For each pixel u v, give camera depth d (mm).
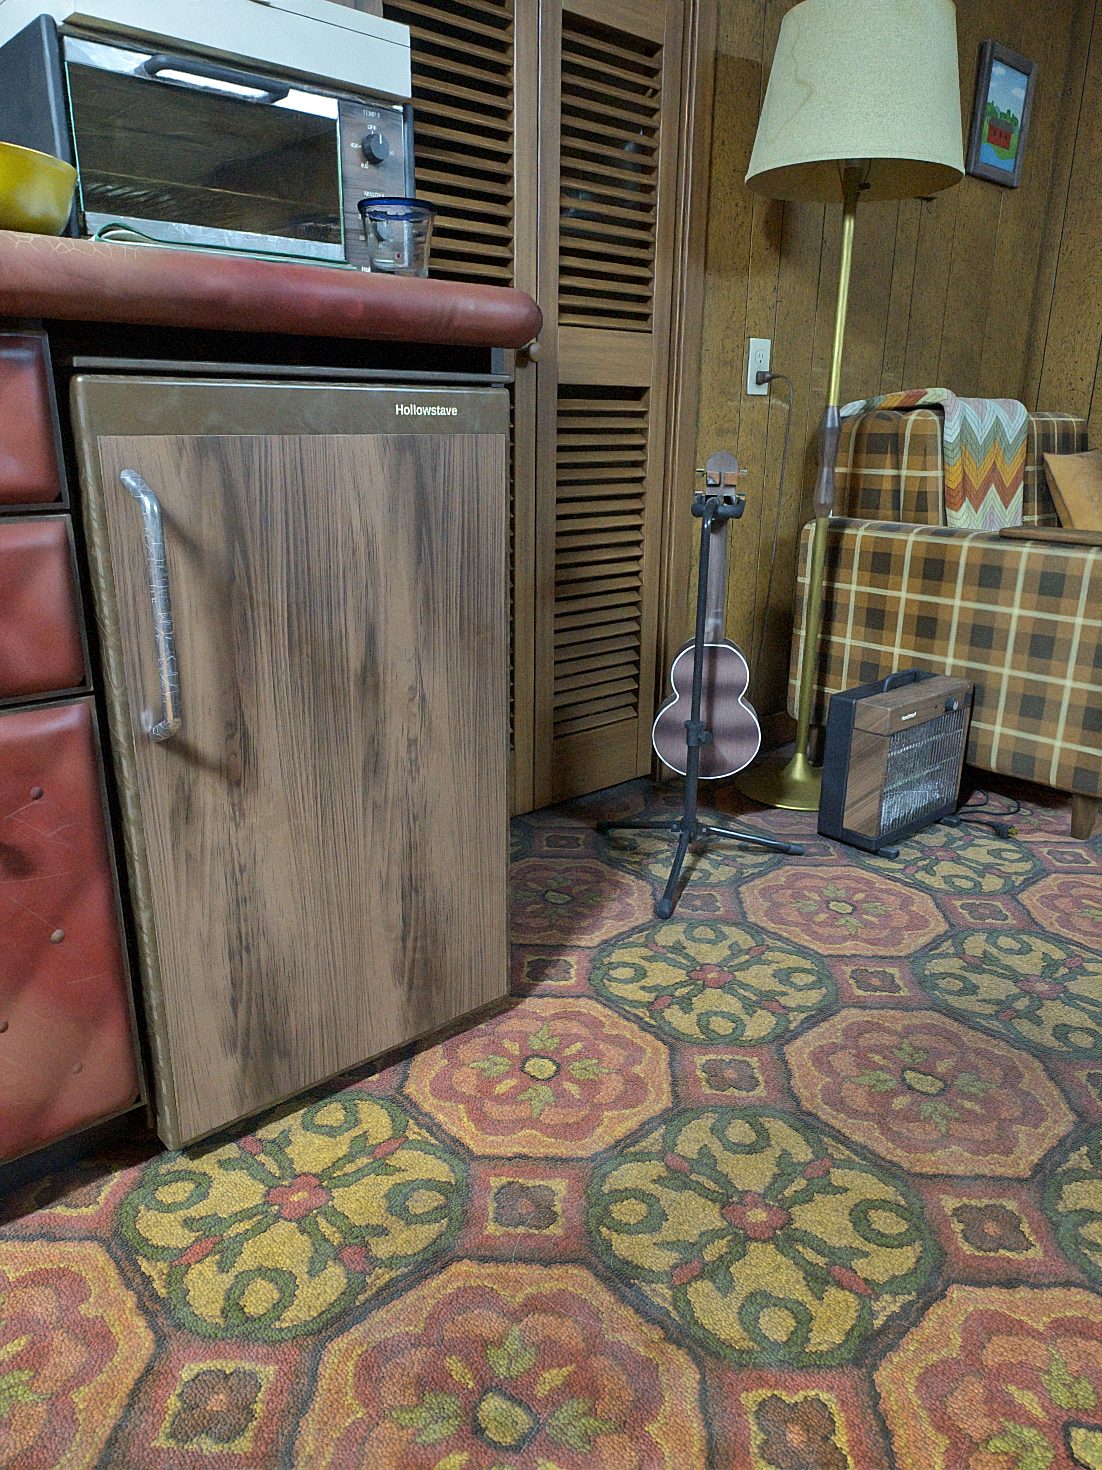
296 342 1339
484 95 1666
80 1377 887
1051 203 2925
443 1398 873
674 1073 1307
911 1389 886
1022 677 2014
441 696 1206
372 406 1058
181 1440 834
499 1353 915
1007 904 1775
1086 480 2562
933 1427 853
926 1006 1464
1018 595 1988
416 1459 822
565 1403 870
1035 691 2001
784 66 1819
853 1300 975
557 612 2029
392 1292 977
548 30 1702
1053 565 1929
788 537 2461
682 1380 892
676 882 1761
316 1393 876
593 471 2021
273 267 933
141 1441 833
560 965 1559
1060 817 2166
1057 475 2544
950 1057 1348
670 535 2173
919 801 2018
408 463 1102
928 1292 985
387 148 1168
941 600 2107
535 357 1803
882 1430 850
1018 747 2048
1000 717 2063
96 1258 1011
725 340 2150
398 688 1162
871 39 1722
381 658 1137
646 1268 1008
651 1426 851
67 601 904
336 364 1448
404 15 2565
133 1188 1103
